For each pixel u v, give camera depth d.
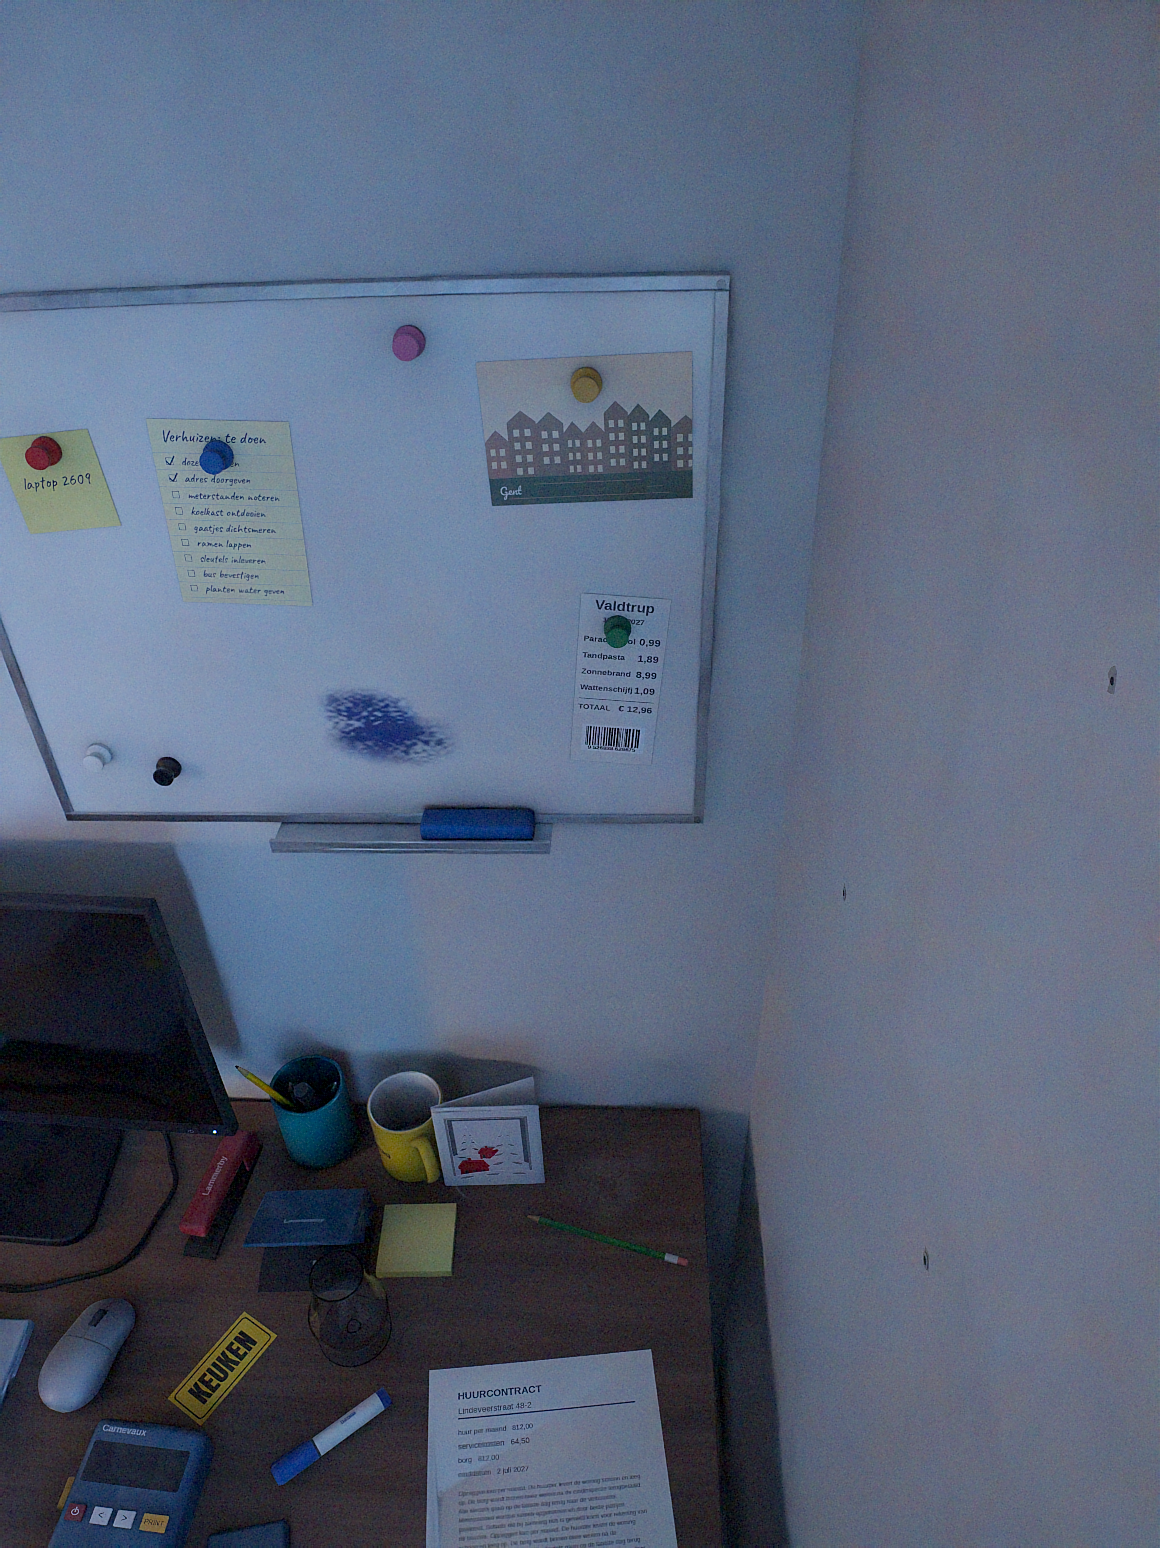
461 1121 1.075
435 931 1.073
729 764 0.938
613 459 0.767
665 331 0.713
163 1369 0.988
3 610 0.857
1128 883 0.292
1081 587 0.323
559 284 0.695
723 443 0.769
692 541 0.803
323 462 0.776
